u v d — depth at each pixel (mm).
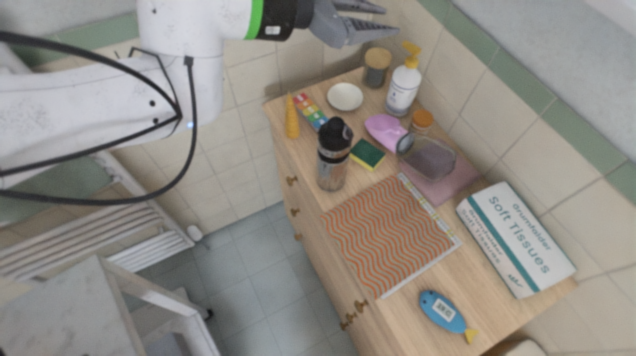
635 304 632
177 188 1228
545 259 677
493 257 723
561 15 550
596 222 633
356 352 1401
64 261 1088
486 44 691
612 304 674
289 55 977
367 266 729
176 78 412
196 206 1388
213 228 1617
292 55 983
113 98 352
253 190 1509
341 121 631
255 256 1588
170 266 1555
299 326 1444
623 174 556
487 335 671
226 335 1420
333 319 1462
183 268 1552
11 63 578
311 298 1502
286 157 1000
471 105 798
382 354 913
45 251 1013
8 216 804
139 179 1093
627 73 501
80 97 329
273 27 448
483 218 717
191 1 382
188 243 1424
